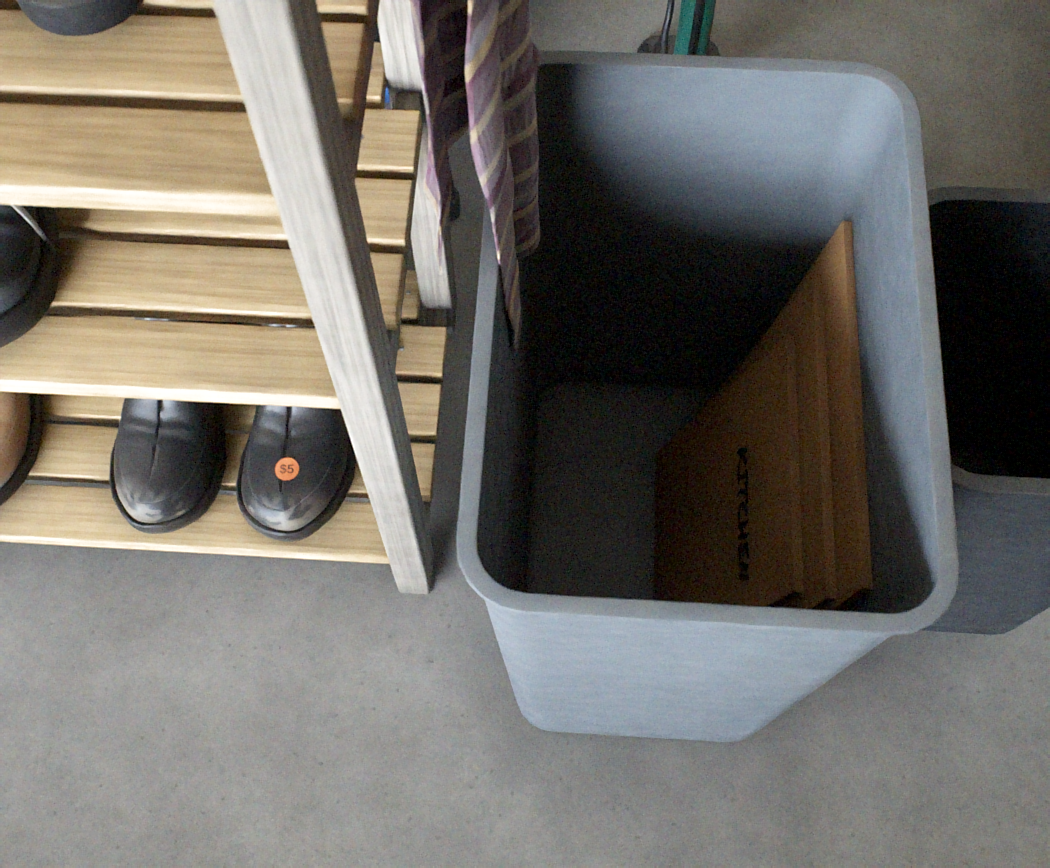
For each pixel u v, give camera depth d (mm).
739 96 918
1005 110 1488
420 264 1252
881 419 875
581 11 1563
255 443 1195
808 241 1062
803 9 1558
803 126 942
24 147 680
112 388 891
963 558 1007
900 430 831
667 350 1242
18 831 1172
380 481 989
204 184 668
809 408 988
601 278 1138
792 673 880
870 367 911
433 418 1255
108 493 1229
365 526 1210
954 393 1200
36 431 1246
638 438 1285
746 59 897
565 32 1550
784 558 971
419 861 1154
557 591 1220
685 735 1165
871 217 936
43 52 707
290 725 1208
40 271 898
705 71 897
